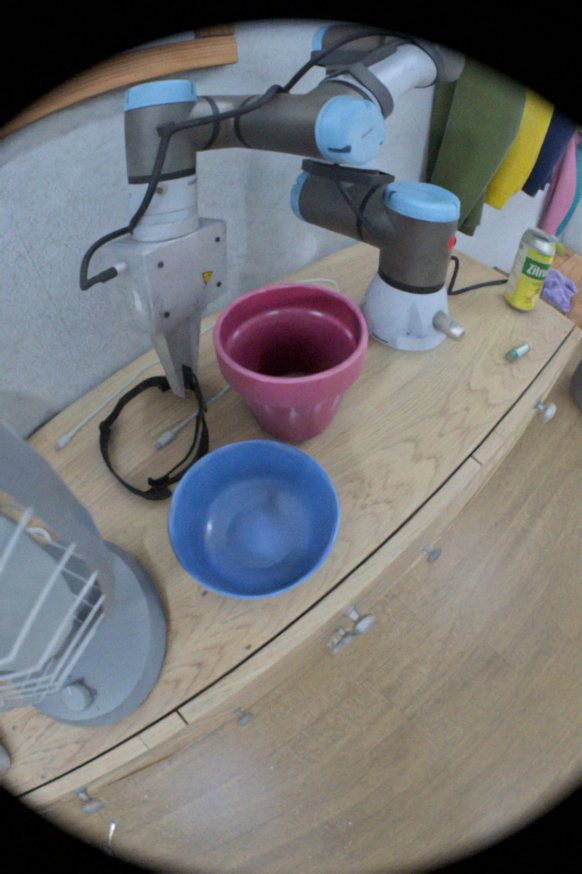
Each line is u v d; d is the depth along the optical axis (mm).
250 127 237
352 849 687
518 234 1141
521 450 1369
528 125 504
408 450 415
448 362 480
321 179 390
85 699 255
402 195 339
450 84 410
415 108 469
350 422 438
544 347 495
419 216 342
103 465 427
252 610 338
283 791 824
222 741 918
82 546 108
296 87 344
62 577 131
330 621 361
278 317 404
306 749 899
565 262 1369
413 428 429
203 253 331
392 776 827
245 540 366
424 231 356
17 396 418
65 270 360
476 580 1133
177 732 279
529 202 1021
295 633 326
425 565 1176
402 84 212
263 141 246
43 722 269
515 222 1055
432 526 429
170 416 457
